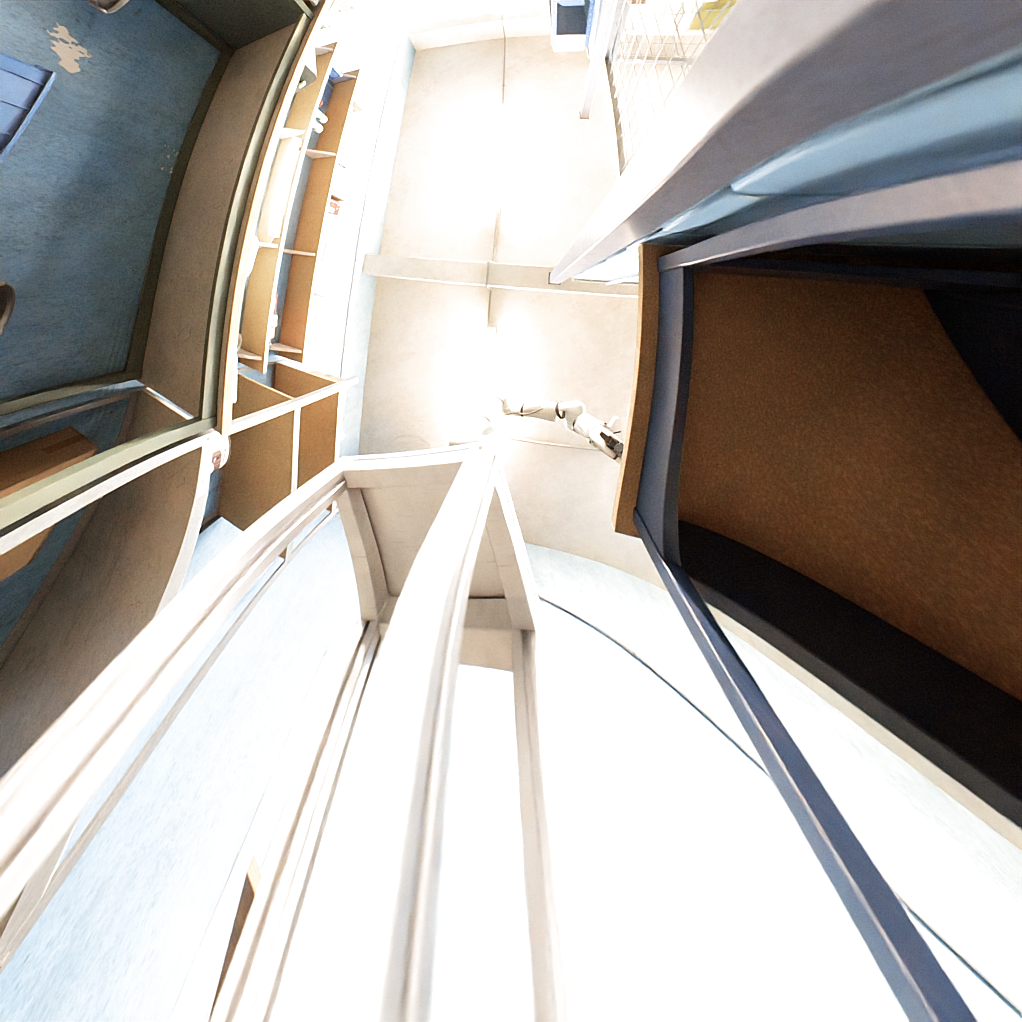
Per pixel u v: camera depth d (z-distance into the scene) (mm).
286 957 245
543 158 2681
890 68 115
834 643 298
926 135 143
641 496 403
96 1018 920
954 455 341
